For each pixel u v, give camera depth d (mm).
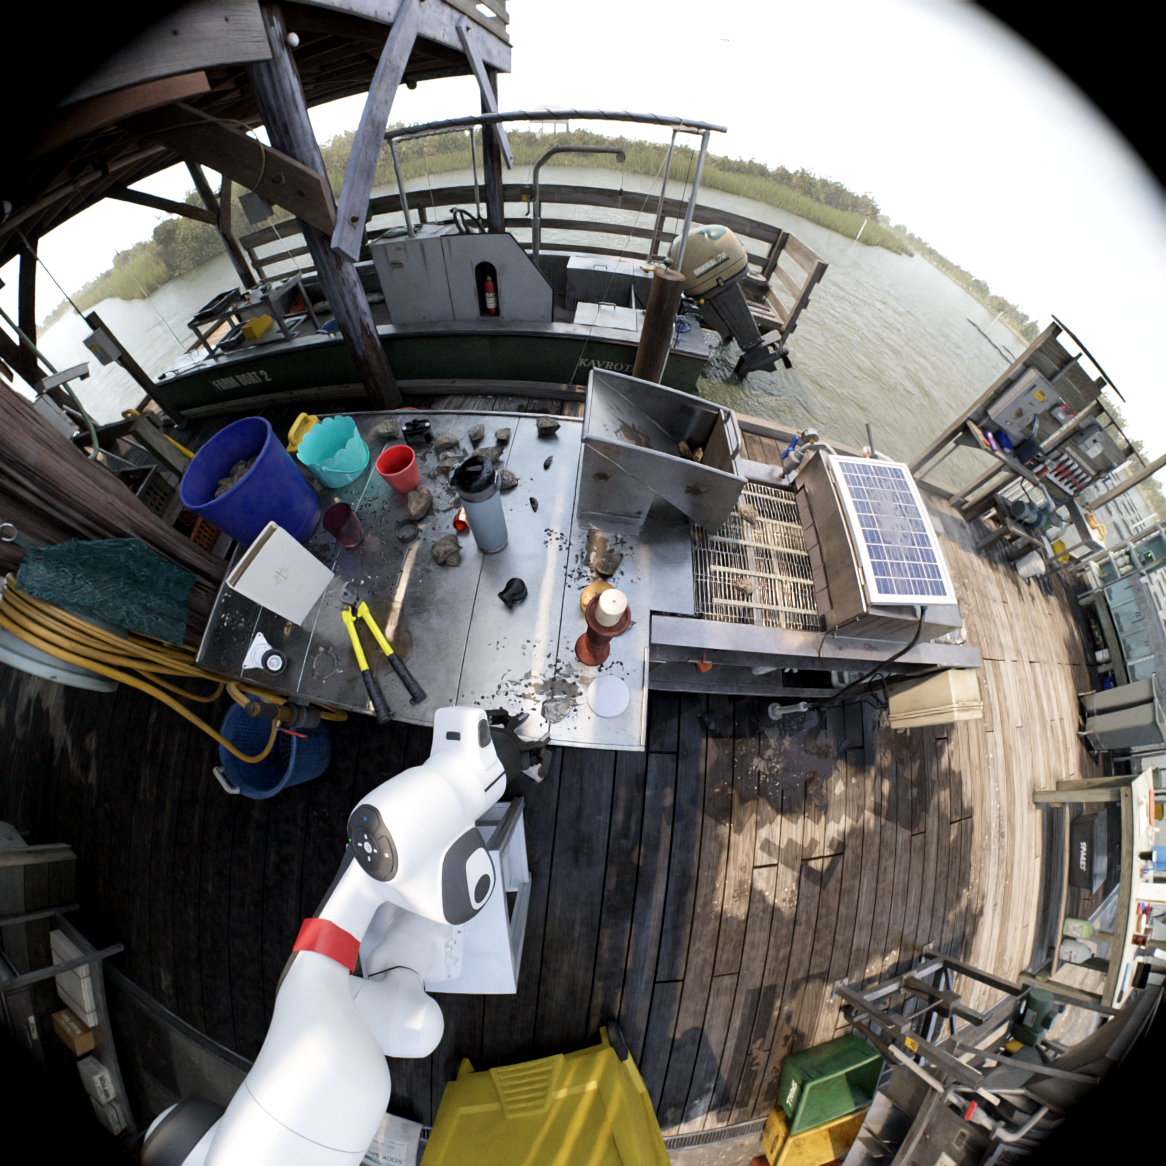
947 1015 567
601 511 850
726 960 1150
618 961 1155
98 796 1054
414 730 1502
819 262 2349
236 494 558
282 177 697
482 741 375
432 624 761
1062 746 1524
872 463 766
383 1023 271
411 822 253
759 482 996
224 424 2222
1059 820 1269
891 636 772
